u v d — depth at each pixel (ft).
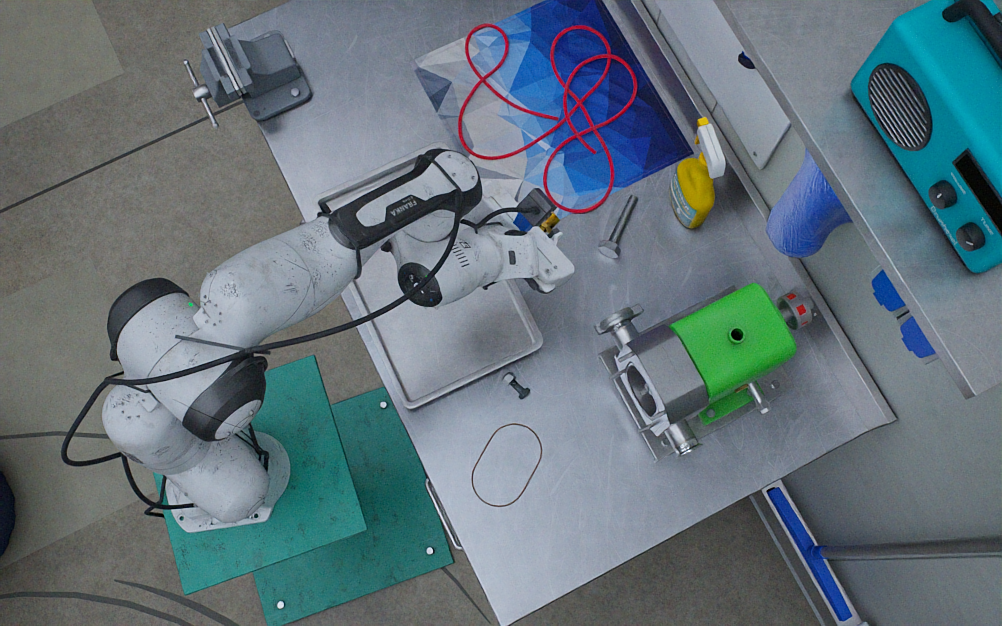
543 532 5.826
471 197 4.423
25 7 10.027
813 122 3.574
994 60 3.099
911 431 5.605
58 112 9.732
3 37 9.940
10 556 8.648
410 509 8.715
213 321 3.812
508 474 5.913
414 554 8.617
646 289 6.207
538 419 5.997
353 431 8.890
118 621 8.511
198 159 9.606
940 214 3.388
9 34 9.949
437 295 4.461
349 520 5.840
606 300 6.189
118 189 9.526
